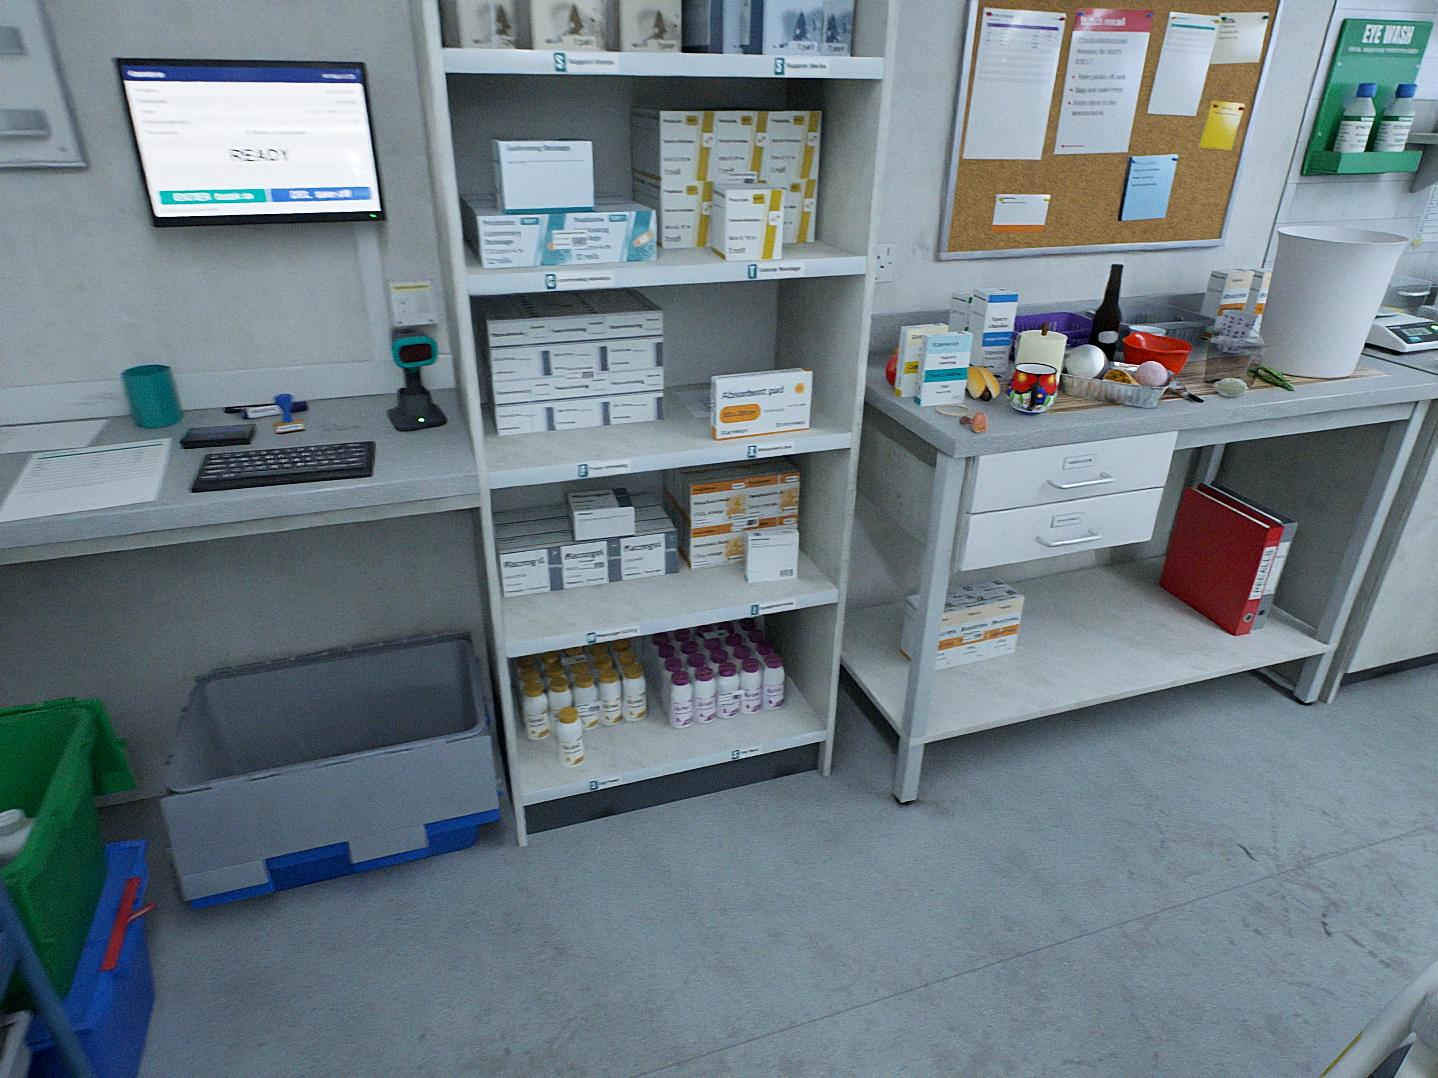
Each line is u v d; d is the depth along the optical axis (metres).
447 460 1.561
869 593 2.558
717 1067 1.558
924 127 2.025
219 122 1.541
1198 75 2.173
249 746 2.040
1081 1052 1.590
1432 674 2.628
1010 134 2.085
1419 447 2.173
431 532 2.063
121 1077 1.443
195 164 1.550
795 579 2.021
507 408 1.764
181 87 1.507
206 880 1.695
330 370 1.828
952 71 1.991
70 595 1.871
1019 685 2.218
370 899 1.867
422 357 1.615
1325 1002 1.682
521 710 2.149
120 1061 1.442
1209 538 2.467
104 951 1.390
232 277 1.718
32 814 1.473
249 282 1.731
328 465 1.496
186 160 1.544
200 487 1.428
